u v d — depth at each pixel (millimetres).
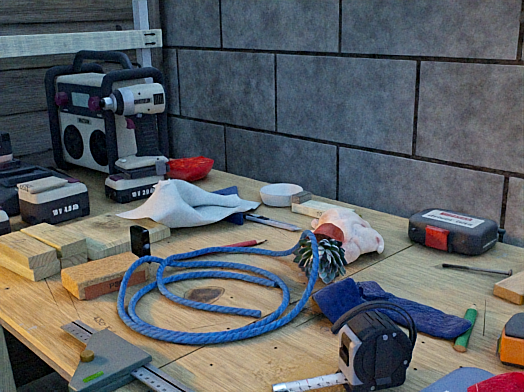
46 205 1127
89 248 981
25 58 1705
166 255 993
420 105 1388
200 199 1154
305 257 867
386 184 1503
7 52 1421
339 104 1554
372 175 1528
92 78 1394
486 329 745
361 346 608
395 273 907
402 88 1411
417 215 1029
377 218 1145
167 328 764
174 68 2018
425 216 1022
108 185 1288
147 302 833
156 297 847
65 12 1758
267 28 1677
